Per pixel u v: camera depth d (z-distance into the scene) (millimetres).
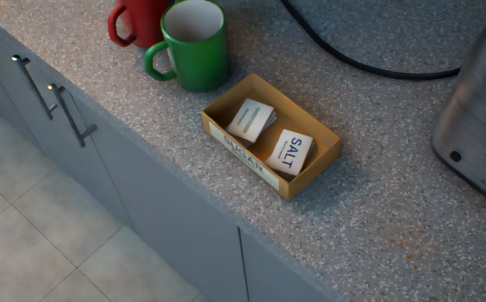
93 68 841
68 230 1726
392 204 698
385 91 787
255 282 1023
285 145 732
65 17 899
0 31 917
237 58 835
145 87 816
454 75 792
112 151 1113
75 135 1037
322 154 694
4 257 1693
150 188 1100
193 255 1226
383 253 666
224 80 810
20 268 1672
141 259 1663
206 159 747
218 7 756
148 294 1607
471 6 860
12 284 1648
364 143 746
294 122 767
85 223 1735
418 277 649
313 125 734
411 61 812
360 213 694
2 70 1318
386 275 652
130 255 1672
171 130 775
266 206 706
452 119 655
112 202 1469
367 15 863
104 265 1661
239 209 706
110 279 1637
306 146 729
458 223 680
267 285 982
